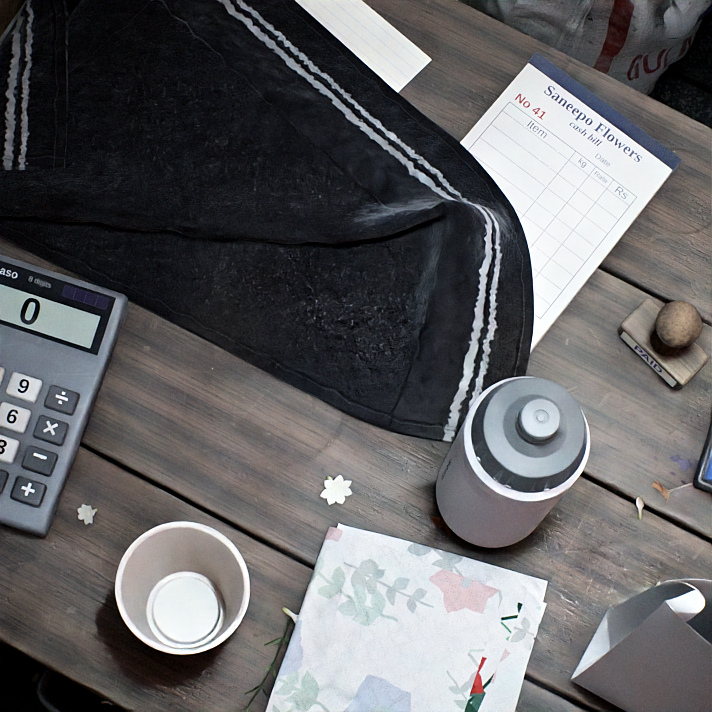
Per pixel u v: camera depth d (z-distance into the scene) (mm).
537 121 1231
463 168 1211
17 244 1179
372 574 1130
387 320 1182
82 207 1171
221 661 1110
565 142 1228
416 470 1159
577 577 1146
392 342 1176
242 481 1147
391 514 1148
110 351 1148
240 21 1239
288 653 1106
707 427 1183
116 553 1126
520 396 985
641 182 1224
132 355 1167
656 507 1164
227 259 1187
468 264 1167
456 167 1211
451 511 1100
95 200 1172
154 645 1016
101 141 1197
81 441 1148
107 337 1145
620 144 1231
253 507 1142
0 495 1114
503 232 1190
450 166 1210
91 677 1100
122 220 1176
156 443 1150
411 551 1139
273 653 1115
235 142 1205
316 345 1172
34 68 1210
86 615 1112
